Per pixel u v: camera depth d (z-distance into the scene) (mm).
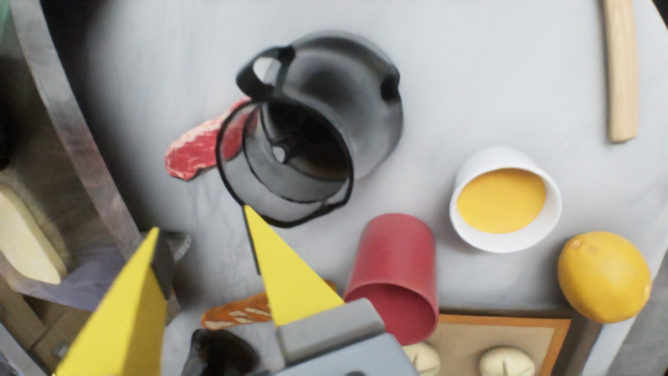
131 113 350
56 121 227
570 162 256
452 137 274
